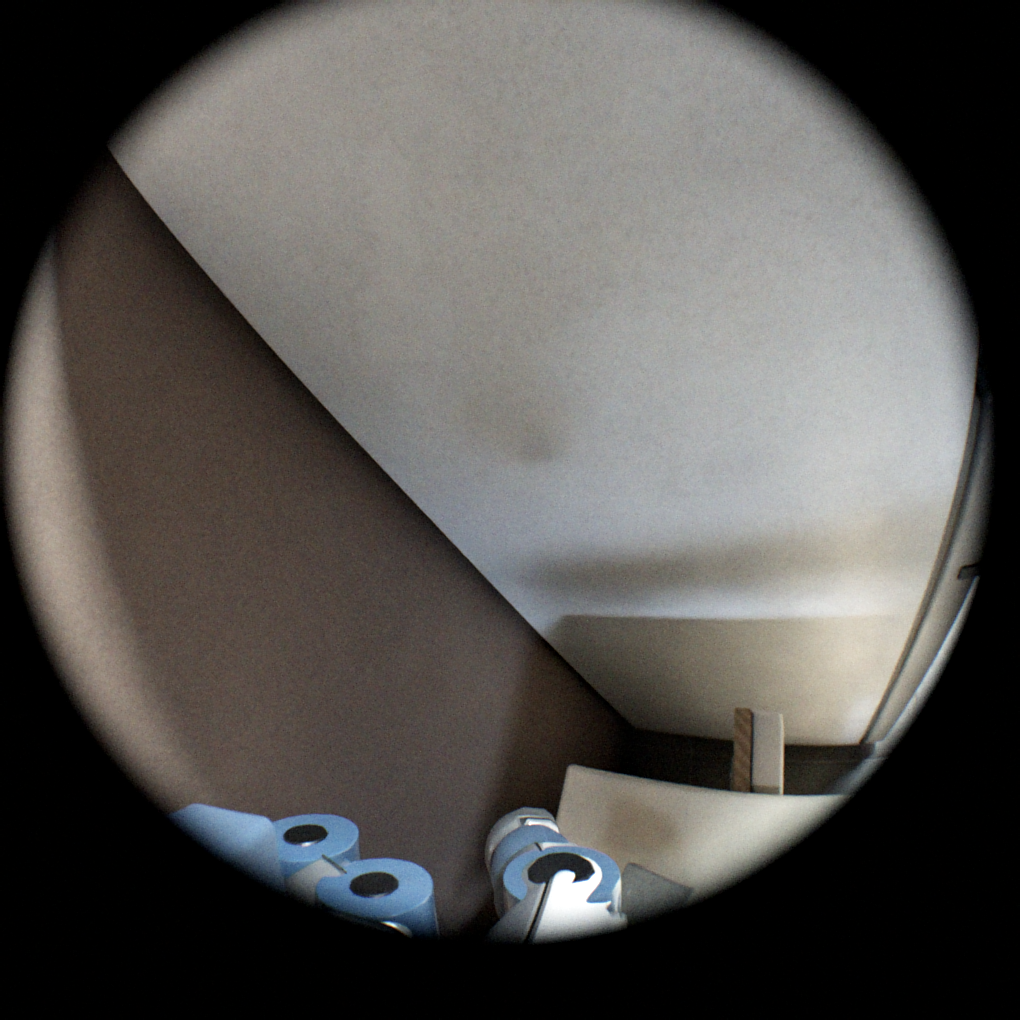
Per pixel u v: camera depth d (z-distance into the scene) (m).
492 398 0.409
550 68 0.215
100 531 0.327
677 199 0.246
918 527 0.363
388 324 0.380
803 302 0.264
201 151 0.301
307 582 0.488
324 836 0.079
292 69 0.244
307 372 0.460
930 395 0.274
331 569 0.518
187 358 0.411
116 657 0.317
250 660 0.417
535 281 0.312
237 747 0.385
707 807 0.352
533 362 0.365
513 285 0.319
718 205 0.241
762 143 0.210
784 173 0.217
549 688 0.903
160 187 0.335
